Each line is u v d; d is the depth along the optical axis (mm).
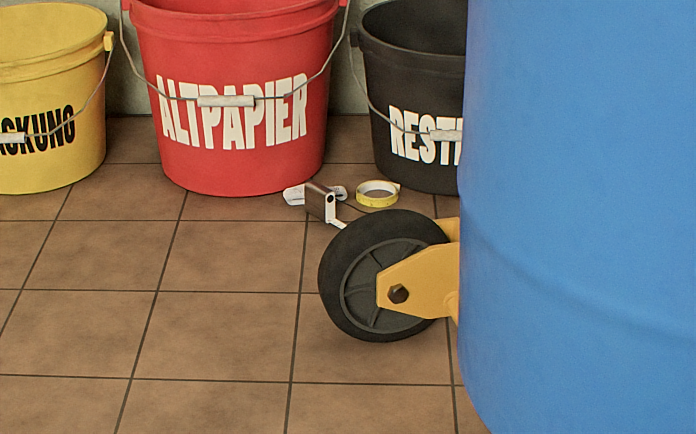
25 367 1381
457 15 1786
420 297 1325
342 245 1291
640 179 769
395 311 1364
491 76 881
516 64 834
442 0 1778
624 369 863
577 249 842
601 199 803
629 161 769
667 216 769
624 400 879
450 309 1318
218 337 1412
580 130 792
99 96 1777
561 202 838
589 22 744
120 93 2011
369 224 1286
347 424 1252
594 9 735
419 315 1340
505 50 845
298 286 1502
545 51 794
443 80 1563
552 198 845
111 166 1850
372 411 1269
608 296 836
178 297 1496
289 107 1644
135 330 1436
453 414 1254
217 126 1646
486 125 910
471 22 921
